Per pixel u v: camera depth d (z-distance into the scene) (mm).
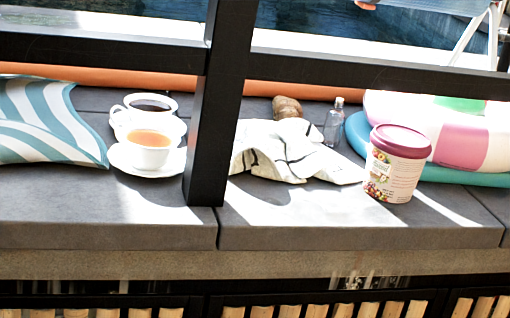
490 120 1265
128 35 942
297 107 1444
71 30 919
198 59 956
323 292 1170
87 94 1405
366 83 1045
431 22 3661
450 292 1253
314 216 1095
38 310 1035
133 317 1087
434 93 1087
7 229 926
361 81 1041
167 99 1291
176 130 1283
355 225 1091
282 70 998
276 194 1143
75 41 898
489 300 1291
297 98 1592
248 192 1131
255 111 1486
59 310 1145
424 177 1289
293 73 1005
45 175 1059
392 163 1149
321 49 2089
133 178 1103
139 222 982
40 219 941
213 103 982
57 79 1402
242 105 1506
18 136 1076
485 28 3150
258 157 1188
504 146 1242
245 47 956
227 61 958
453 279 1238
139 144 1106
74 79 1412
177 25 2052
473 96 1110
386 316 1240
